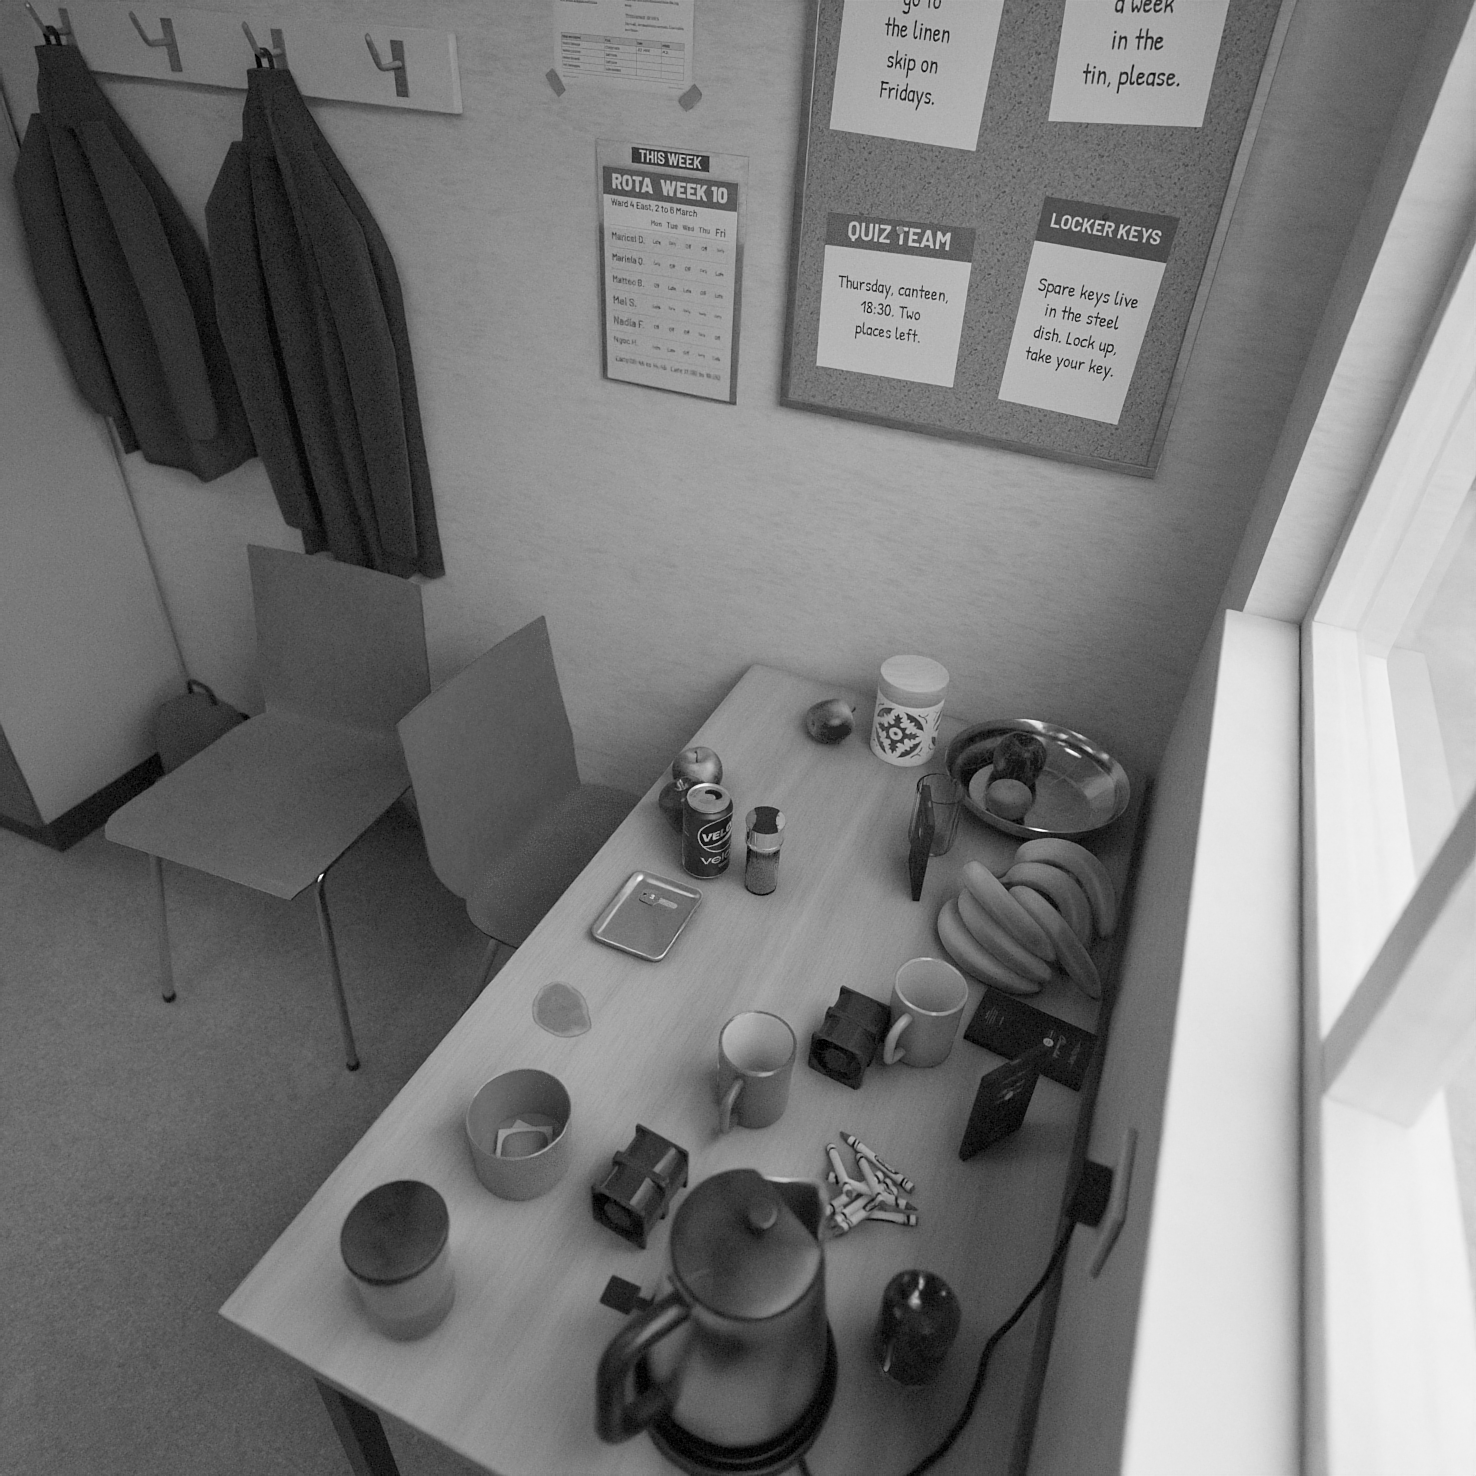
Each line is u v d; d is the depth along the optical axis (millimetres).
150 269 1795
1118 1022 1161
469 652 2122
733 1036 1092
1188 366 1316
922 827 1327
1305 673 1030
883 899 1362
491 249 1624
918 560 1609
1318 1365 499
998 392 1414
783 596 1743
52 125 1723
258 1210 1739
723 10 1317
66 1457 1444
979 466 1492
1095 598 1526
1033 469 1463
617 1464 835
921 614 1656
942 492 1535
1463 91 856
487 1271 952
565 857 1823
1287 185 1179
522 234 1589
